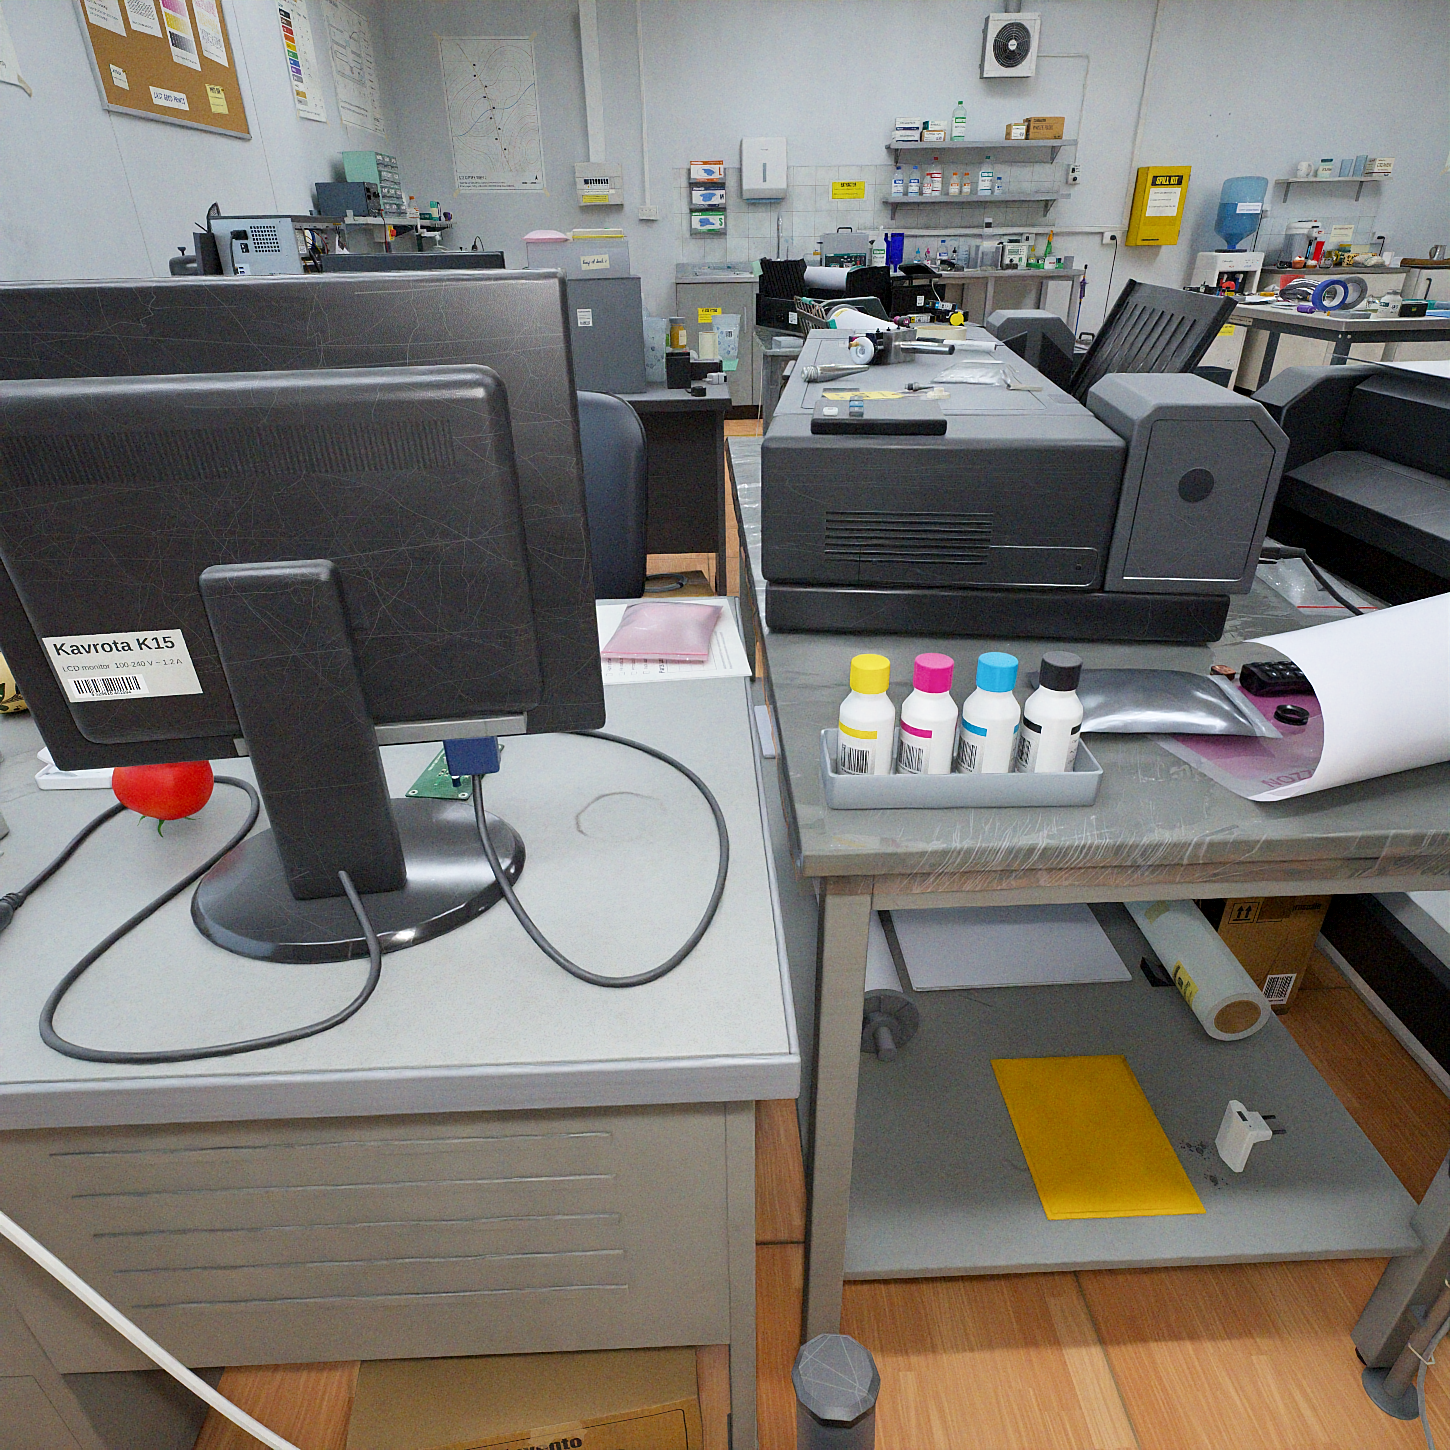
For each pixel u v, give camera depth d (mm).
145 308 446
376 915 566
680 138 6010
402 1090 480
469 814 665
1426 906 1598
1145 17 5790
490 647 535
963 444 863
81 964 544
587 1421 843
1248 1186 994
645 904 593
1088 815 674
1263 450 836
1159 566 896
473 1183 669
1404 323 3451
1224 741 765
